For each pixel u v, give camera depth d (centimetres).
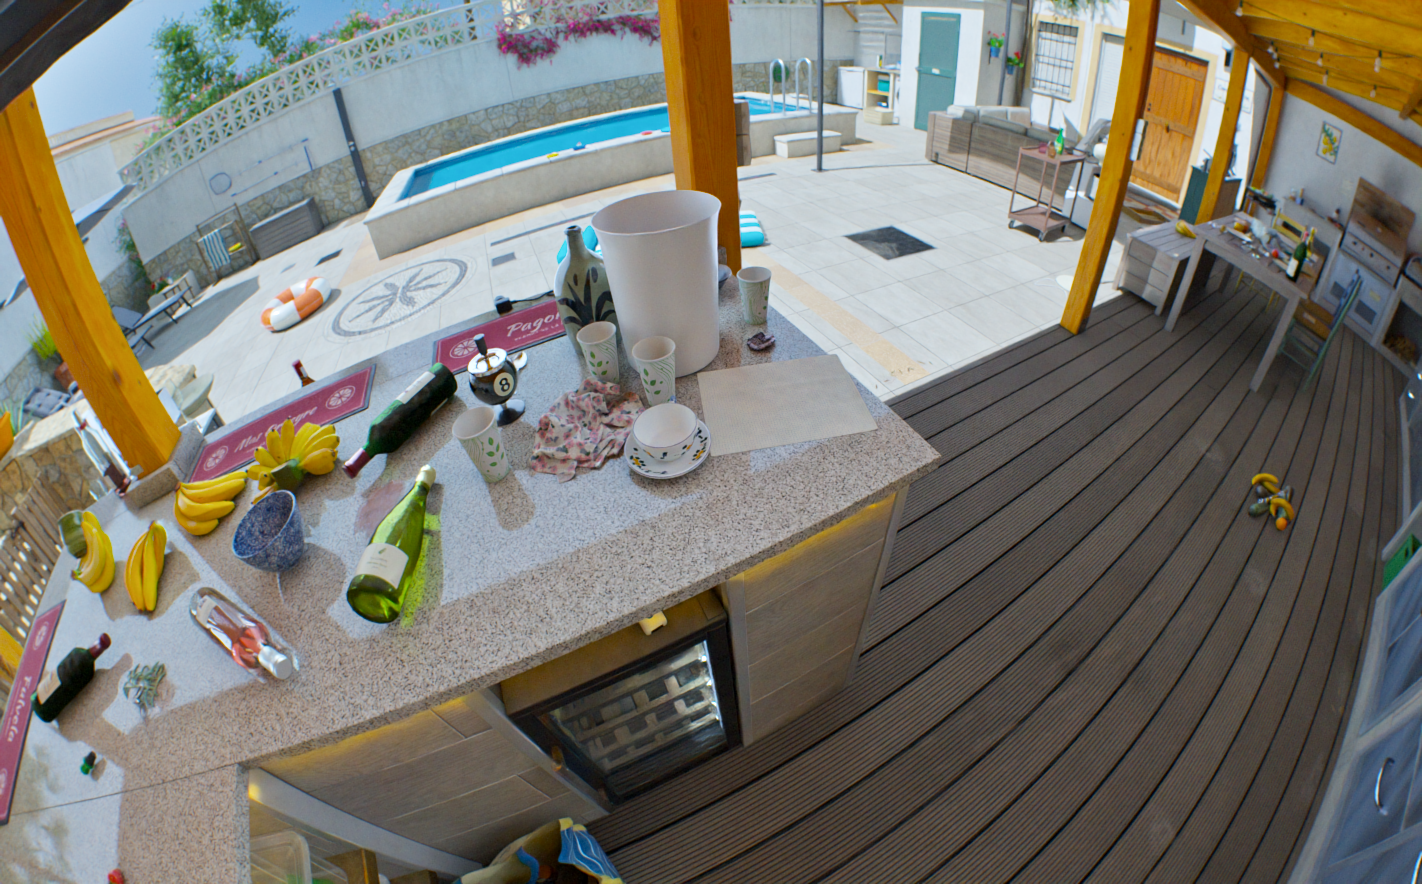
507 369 88.7
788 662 107.4
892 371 256.6
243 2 489.0
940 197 480.6
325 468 85.2
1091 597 152.5
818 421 88.3
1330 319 214.4
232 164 554.7
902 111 803.7
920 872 101.7
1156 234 300.3
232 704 50.0
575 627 62.1
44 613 52.1
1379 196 228.6
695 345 97.1
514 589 66.6
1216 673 120.5
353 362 313.8
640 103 865.5
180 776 39.6
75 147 563.6
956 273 341.8
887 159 608.1
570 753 86.3
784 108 614.9
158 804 35.1
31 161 32.0
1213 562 151.6
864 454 81.7
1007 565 167.1
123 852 26.8
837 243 387.4
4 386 246.3
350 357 320.2
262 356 349.0
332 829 60.0
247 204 603.4
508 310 129.8
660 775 115.7
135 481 80.3
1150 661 130.5
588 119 767.1
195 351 397.4
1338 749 80.3
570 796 100.0
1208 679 119.9
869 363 262.9
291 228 634.3
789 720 135.9
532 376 105.2
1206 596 142.1
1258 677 113.6
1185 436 205.2
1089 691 128.6
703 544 70.9
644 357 92.5
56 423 161.6
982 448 211.4
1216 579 146.0
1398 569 102.7
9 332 264.0
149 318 468.9
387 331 343.1
